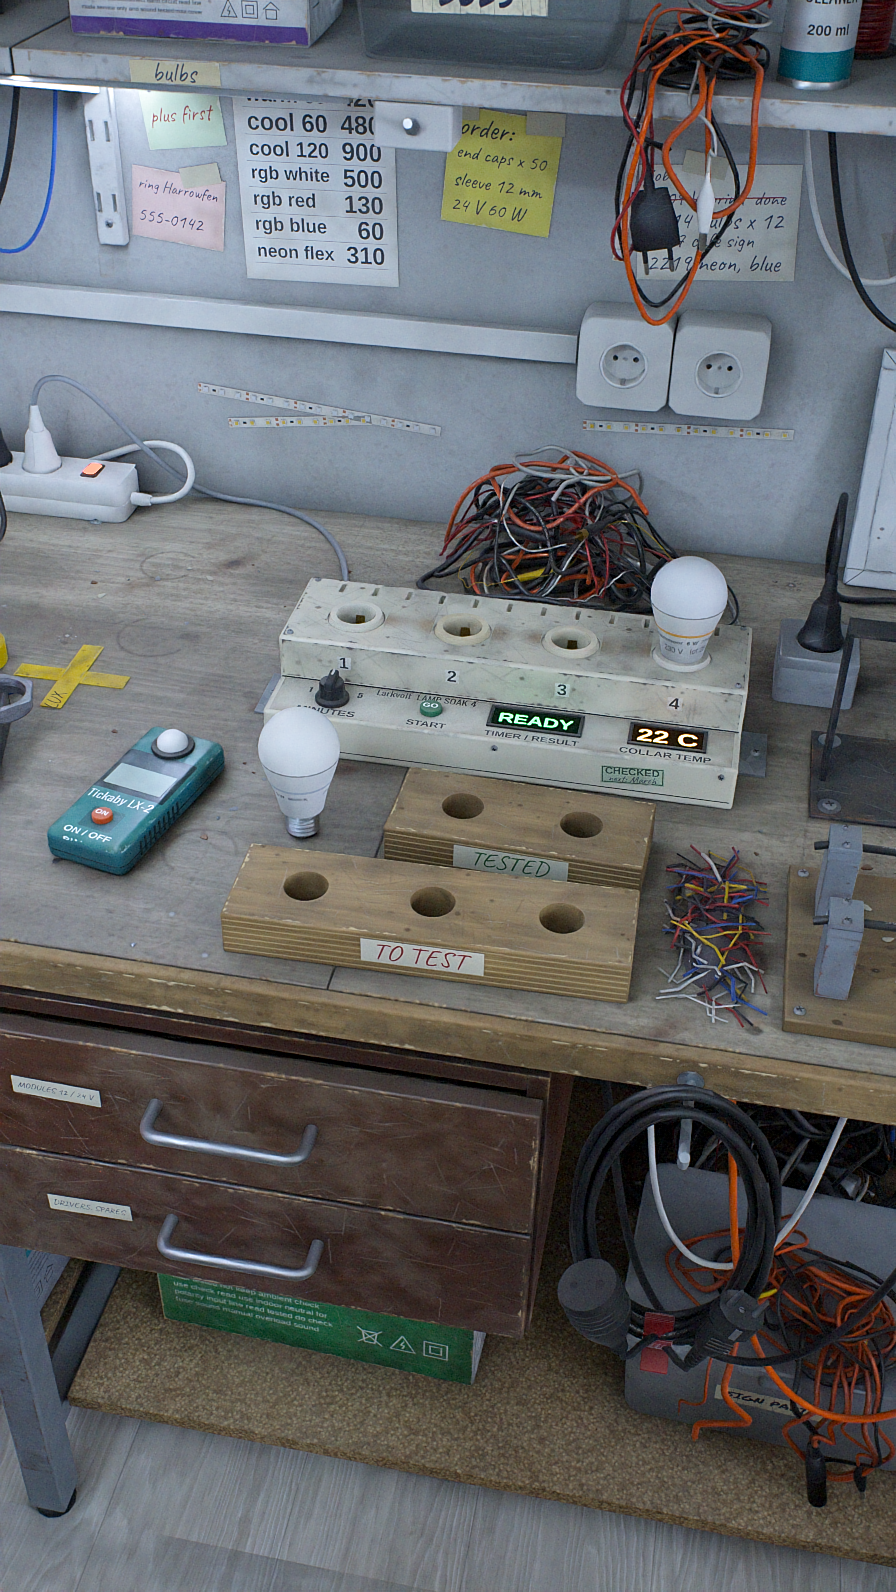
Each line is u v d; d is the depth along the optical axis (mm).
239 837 1196
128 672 1377
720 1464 1560
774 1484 1545
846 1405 1450
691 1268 1542
